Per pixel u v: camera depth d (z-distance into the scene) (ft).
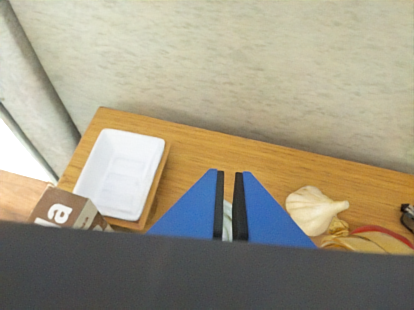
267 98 1.577
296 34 1.260
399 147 1.623
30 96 1.884
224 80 1.551
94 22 1.460
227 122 1.803
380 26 1.146
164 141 1.592
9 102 2.107
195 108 1.774
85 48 1.610
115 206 1.489
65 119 2.123
